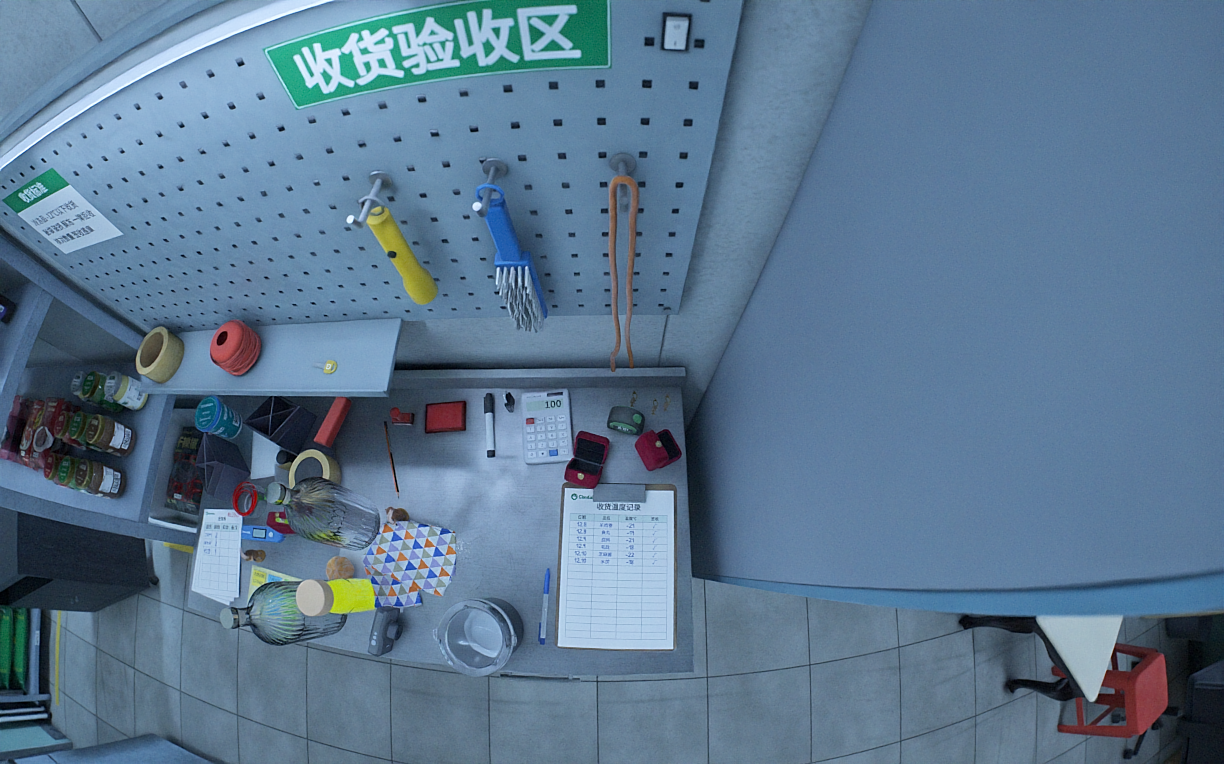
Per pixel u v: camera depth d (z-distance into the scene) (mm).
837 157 374
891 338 311
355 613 743
